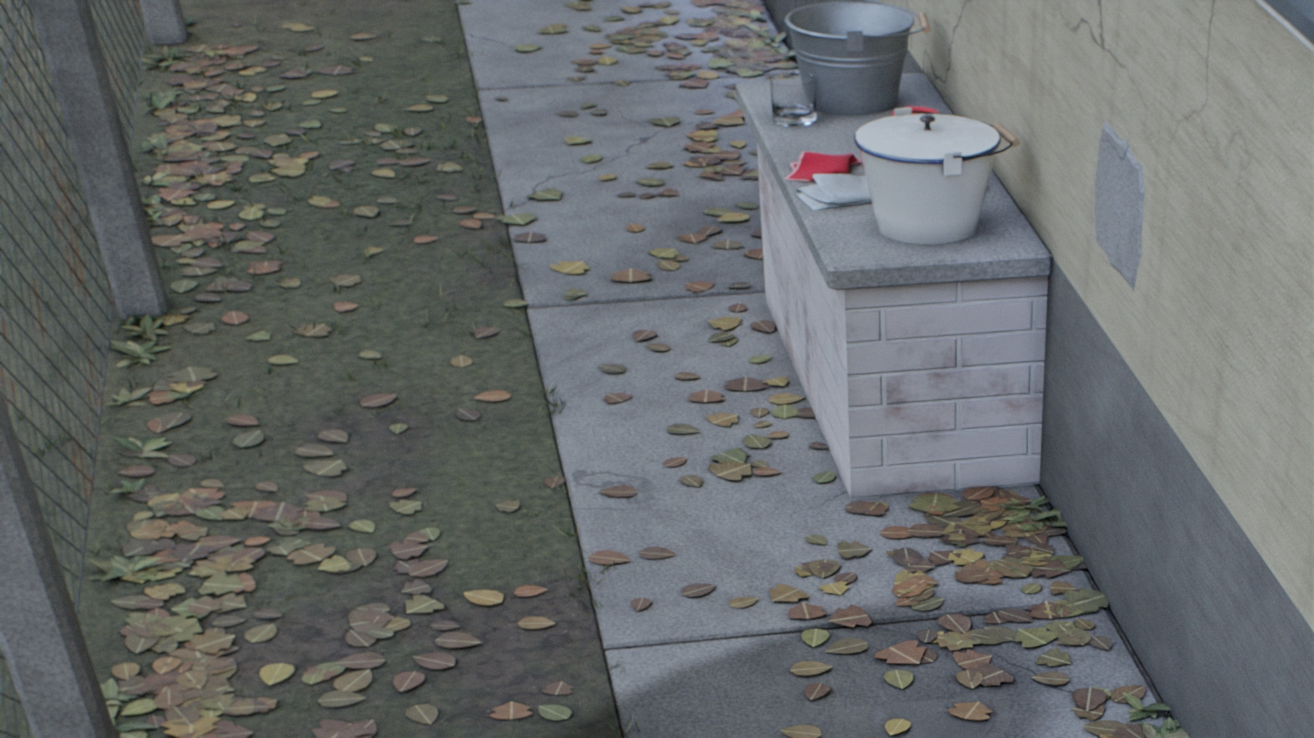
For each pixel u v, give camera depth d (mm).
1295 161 2780
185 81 6014
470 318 4880
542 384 4648
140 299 4816
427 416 4510
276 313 4882
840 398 4195
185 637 3834
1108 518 3891
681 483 4309
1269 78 2819
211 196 5388
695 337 4826
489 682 3751
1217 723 3473
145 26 6218
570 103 5952
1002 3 4016
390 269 5079
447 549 4095
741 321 4894
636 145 5718
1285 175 2820
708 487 4299
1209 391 3248
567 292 4990
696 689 3745
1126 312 3585
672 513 4216
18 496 3025
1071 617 3948
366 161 5597
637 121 5855
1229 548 3276
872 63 4406
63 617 3173
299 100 5932
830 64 4402
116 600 3930
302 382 4620
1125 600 3871
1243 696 3326
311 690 3722
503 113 5883
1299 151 2762
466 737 3622
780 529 4176
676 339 4816
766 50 6304
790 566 4070
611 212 5366
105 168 4606
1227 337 3133
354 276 5037
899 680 3774
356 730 3622
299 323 4844
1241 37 2891
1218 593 3362
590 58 6238
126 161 4616
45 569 3113
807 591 4001
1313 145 2715
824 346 4279
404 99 5952
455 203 5392
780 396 4604
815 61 4412
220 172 5514
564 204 5400
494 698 3713
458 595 3969
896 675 3787
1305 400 2881
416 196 5423
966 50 4333
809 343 4456
